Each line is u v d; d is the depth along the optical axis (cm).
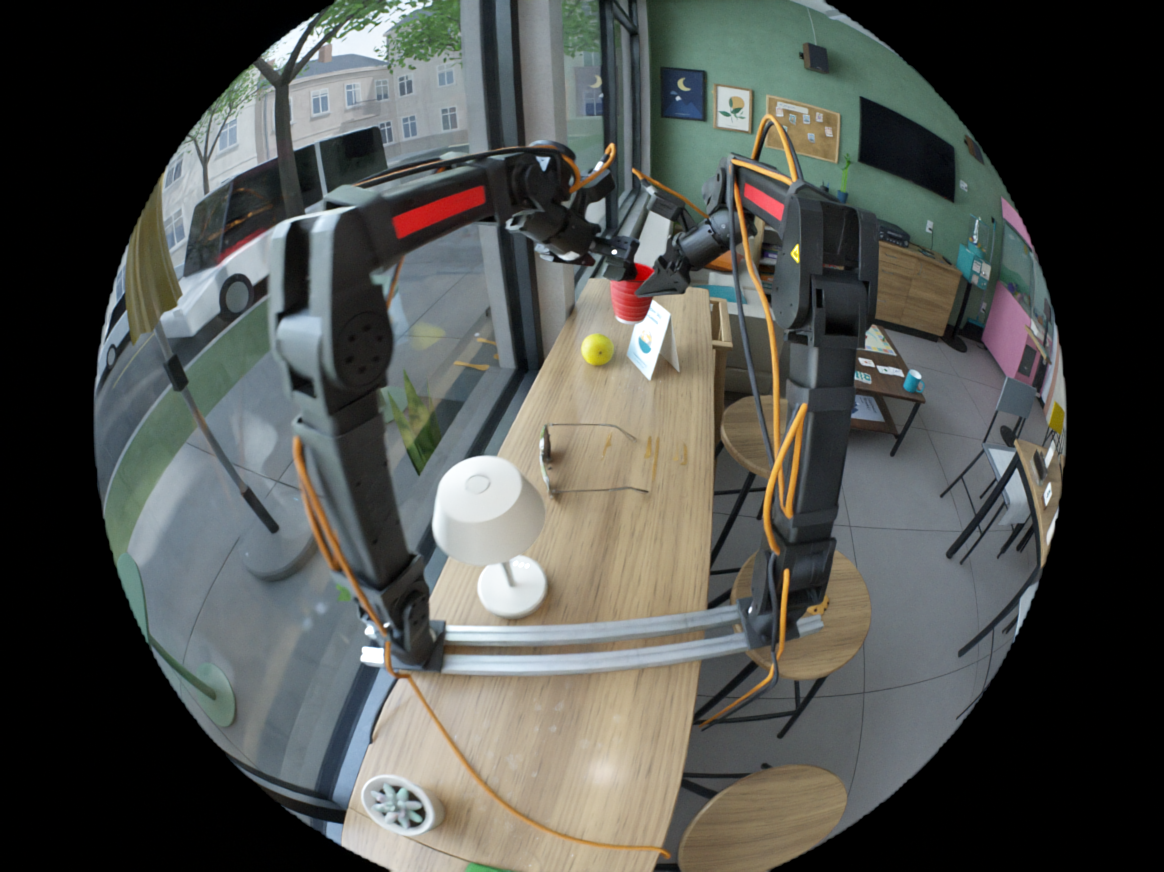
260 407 247.9
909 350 276.3
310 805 25.4
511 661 43.7
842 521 167.4
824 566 36.6
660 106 265.8
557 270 97.3
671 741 37.2
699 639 46.6
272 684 112.6
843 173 248.0
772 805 42.4
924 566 141.6
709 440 72.3
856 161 245.6
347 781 38.3
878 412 198.9
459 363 173.8
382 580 33.7
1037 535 67.6
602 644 47.1
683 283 55.7
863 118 211.1
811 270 29.5
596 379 86.3
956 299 283.0
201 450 215.6
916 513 164.1
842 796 38.3
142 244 59.5
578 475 67.7
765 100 238.4
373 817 23.3
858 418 196.7
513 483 39.3
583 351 86.9
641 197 281.2
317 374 23.4
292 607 141.8
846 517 168.8
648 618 47.4
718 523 173.4
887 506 170.0
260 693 107.4
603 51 144.5
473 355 179.2
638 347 87.8
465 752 36.4
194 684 81.7
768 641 42.0
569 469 68.7
